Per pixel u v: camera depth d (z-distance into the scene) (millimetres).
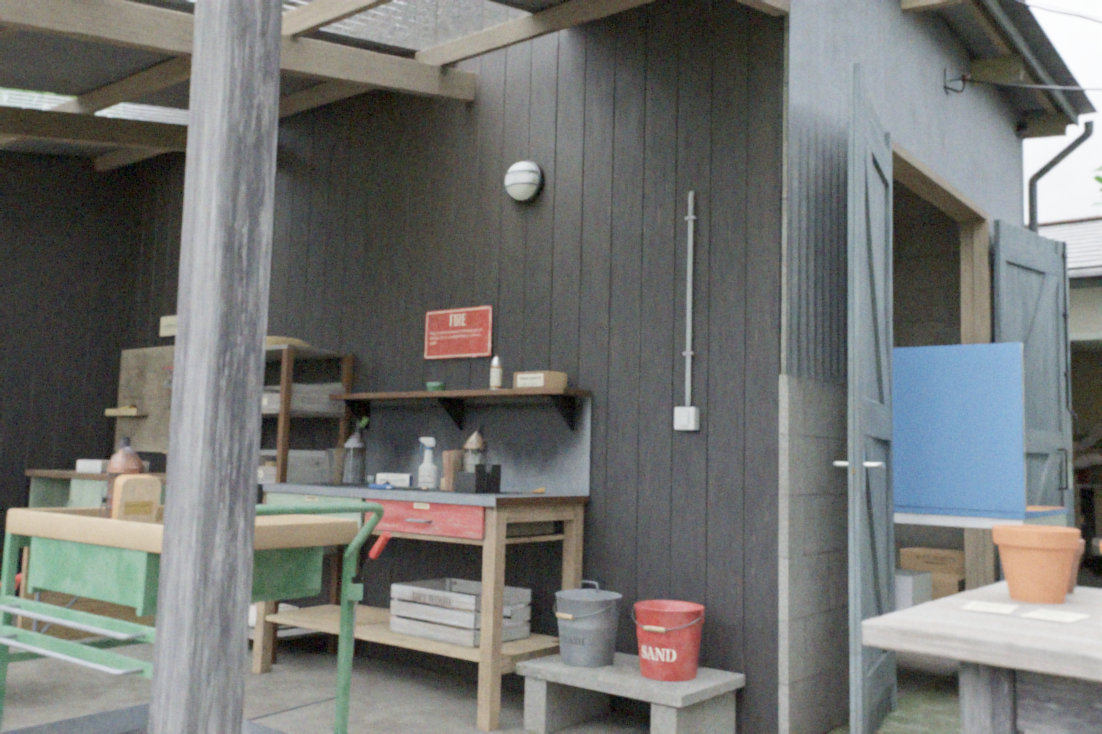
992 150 6031
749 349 3768
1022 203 6554
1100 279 7361
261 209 1872
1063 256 6320
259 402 1851
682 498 3888
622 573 4030
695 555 3829
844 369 4088
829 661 3848
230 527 1793
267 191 1884
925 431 4415
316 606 4834
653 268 4075
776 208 3754
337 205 5397
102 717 2805
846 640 3988
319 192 5507
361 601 4982
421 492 3980
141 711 2895
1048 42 5453
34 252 6273
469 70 4857
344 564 2522
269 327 5679
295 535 2386
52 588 2477
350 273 5277
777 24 3827
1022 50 5394
